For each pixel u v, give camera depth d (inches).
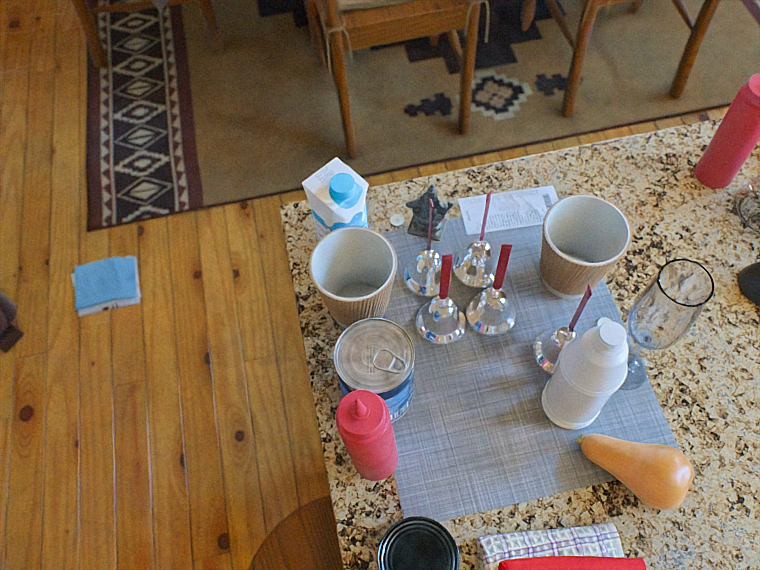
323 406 32.18
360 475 30.53
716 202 37.23
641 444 29.05
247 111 89.77
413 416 31.74
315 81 92.10
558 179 38.33
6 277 78.58
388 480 30.39
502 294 32.35
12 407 70.79
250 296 76.35
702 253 35.66
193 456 67.60
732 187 37.69
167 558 62.98
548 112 88.08
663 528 29.04
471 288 34.95
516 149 85.58
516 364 32.86
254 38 96.60
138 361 72.86
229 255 79.13
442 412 31.79
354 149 83.97
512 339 33.51
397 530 28.14
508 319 33.42
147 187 84.06
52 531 64.47
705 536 28.83
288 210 37.84
